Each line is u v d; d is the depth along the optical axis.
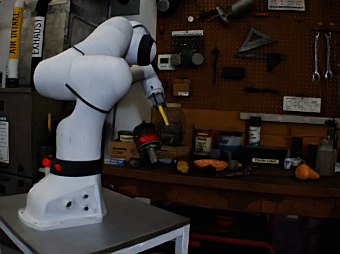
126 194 1.354
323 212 1.093
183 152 1.578
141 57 0.967
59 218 0.653
